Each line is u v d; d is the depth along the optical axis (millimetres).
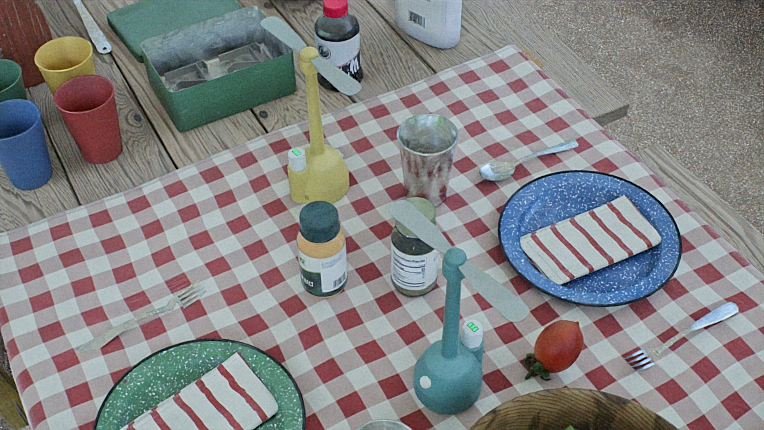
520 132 1512
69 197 1434
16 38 1544
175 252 1352
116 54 1675
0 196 1439
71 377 1208
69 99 1451
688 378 1191
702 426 1143
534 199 1387
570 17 2990
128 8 1738
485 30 1701
